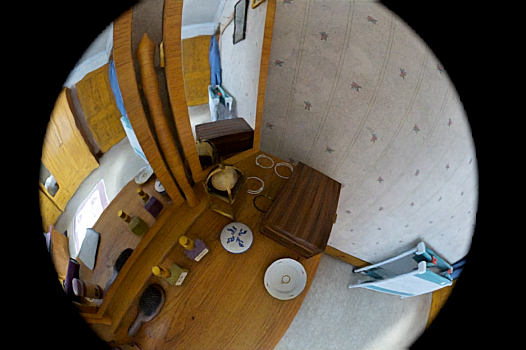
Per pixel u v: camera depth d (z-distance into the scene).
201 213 0.346
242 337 0.160
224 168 0.257
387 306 0.518
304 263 0.288
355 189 0.488
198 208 0.340
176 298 0.197
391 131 0.260
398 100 0.182
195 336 0.142
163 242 0.264
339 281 0.814
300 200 0.299
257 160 0.508
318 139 0.447
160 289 0.190
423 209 0.282
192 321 0.168
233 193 0.273
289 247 0.299
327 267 0.904
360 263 0.821
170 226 0.295
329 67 0.250
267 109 0.466
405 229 0.405
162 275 0.156
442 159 0.135
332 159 0.468
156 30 0.068
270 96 0.420
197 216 0.332
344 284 0.790
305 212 0.280
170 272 0.178
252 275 0.264
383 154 0.325
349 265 0.900
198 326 0.163
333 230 0.750
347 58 0.198
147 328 0.110
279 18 0.176
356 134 0.350
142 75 0.088
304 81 0.325
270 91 0.405
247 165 0.486
